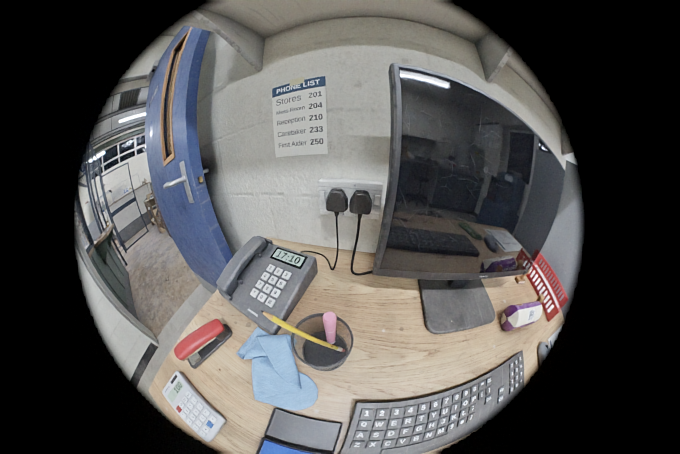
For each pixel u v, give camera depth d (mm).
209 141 382
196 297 888
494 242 141
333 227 432
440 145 119
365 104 247
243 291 278
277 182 404
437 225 166
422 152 130
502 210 115
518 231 110
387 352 183
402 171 149
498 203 115
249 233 556
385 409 76
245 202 477
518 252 122
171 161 297
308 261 329
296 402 103
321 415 83
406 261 208
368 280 345
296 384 128
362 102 246
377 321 245
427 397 72
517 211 100
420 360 151
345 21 105
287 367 156
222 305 260
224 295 258
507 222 117
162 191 431
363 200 294
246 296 268
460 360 113
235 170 419
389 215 181
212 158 418
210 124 344
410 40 106
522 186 80
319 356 186
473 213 139
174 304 730
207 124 345
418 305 261
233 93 274
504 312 128
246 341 194
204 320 210
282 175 389
